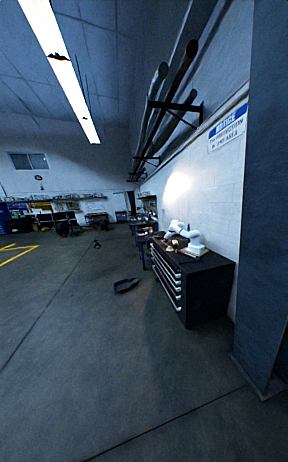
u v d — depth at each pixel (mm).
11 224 5617
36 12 1222
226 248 1068
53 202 6328
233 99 799
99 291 1649
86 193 6554
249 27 752
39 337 1111
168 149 2132
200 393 737
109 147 6134
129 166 6522
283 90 295
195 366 857
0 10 2312
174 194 1901
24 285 1874
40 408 718
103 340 1055
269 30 288
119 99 4269
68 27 2527
